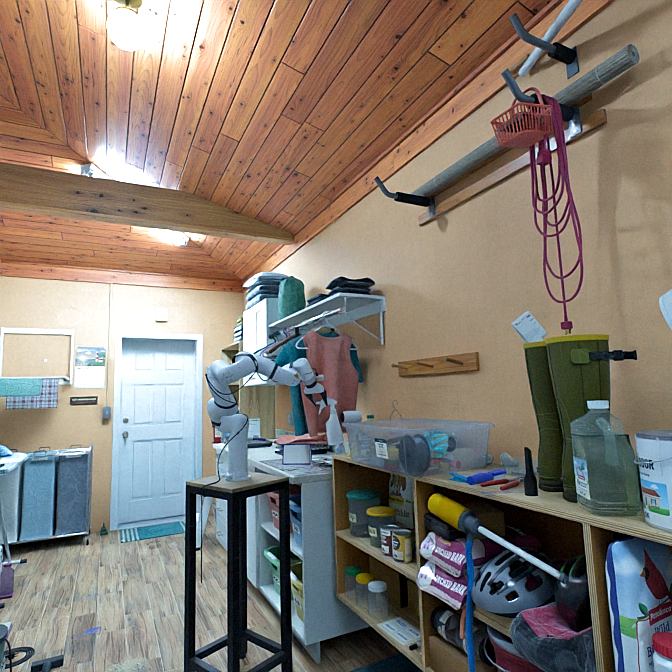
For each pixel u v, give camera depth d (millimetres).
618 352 1259
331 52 2109
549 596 1326
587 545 1101
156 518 5063
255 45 2155
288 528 2218
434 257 2326
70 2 2114
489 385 1966
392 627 1916
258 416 4381
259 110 2585
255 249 4600
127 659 2359
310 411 2588
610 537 1124
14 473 4068
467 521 1480
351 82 2259
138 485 5027
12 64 2602
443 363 2213
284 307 3603
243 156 3055
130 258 4851
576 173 1624
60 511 4190
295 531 2545
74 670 2277
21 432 4470
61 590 3246
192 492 2184
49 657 2401
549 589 1335
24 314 4605
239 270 5314
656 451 995
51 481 4183
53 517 4267
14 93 2861
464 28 1870
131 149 3233
